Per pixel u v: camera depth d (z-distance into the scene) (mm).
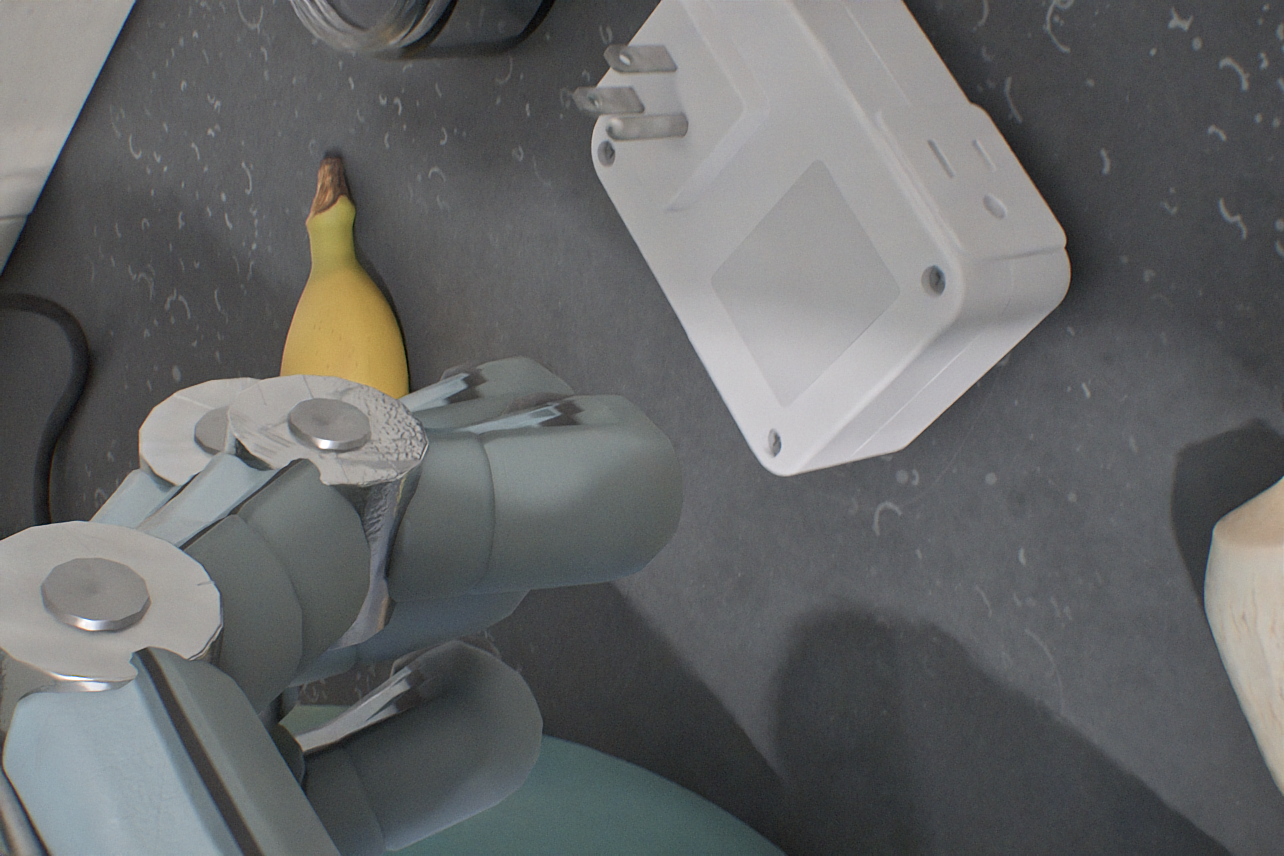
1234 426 374
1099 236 390
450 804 187
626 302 495
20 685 108
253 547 123
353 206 569
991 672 426
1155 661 394
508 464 140
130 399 690
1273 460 368
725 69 392
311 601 126
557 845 395
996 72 403
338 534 129
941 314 369
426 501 137
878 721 452
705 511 484
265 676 122
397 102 552
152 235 663
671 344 485
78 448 726
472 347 542
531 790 412
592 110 400
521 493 140
